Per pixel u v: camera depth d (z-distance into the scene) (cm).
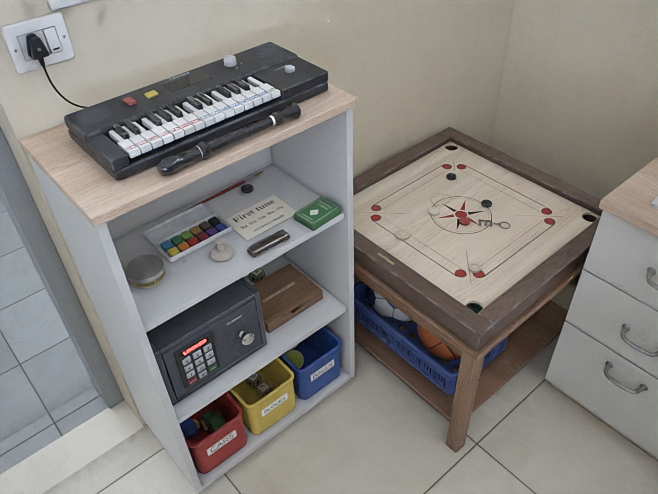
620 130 191.7
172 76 129.8
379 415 181.1
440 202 176.5
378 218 171.9
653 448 159.9
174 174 103.8
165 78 128.9
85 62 115.9
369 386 189.0
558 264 152.8
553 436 174.0
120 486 167.0
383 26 164.8
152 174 104.0
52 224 131.2
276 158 156.3
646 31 171.7
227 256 130.7
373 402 184.6
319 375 175.2
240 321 143.0
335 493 163.4
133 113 109.8
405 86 183.9
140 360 127.4
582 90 195.4
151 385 132.0
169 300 122.9
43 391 191.7
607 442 172.0
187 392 143.3
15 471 171.4
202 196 149.2
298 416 175.2
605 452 169.7
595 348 159.4
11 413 185.9
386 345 190.1
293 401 172.9
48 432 180.5
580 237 160.2
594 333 157.2
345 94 123.5
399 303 154.8
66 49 111.5
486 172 187.2
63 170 105.9
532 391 185.6
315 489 164.5
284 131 113.7
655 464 166.6
